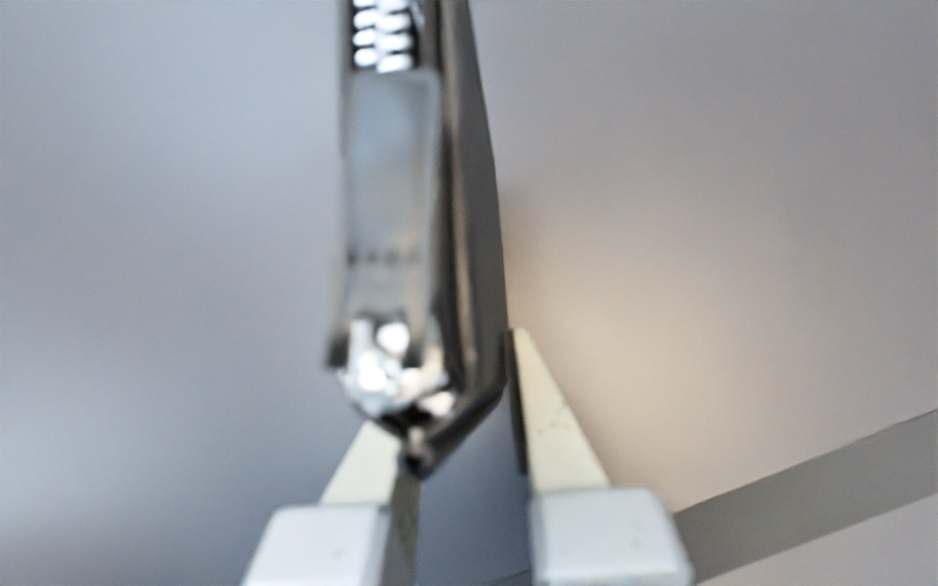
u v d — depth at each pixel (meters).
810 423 0.140
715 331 0.147
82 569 0.168
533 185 0.163
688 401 0.146
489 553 0.148
